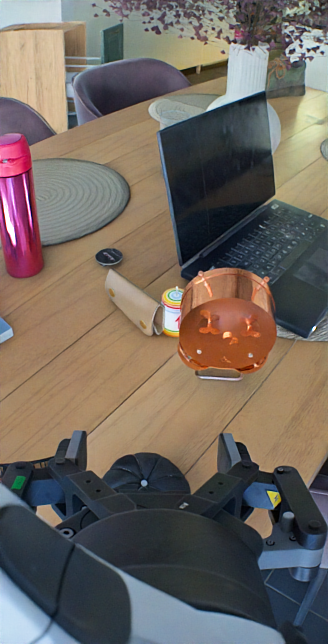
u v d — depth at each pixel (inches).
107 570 3.52
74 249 33.61
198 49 169.06
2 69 99.16
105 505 7.22
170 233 35.37
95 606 3.13
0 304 29.29
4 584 2.69
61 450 10.03
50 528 3.47
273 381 25.61
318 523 7.15
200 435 23.06
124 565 4.90
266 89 60.42
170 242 34.53
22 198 27.50
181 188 28.78
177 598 4.36
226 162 31.78
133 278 31.44
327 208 39.44
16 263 30.26
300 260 32.32
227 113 30.55
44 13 116.96
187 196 29.42
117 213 36.93
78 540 5.79
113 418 23.60
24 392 24.49
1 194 27.02
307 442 22.84
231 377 25.74
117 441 22.66
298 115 57.11
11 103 57.15
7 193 26.93
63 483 8.41
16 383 24.89
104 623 2.97
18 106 57.39
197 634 3.40
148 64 71.80
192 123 28.06
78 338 27.44
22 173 26.64
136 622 3.24
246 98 31.91
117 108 70.63
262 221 35.72
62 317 28.62
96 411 23.86
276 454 22.35
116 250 32.91
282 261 32.12
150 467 19.43
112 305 29.51
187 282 31.32
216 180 31.37
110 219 36.27
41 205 37.71
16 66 97.97
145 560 4.95
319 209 39.17
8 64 98.01
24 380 25.06
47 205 37.71
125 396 24.61
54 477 8.76
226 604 4.45
